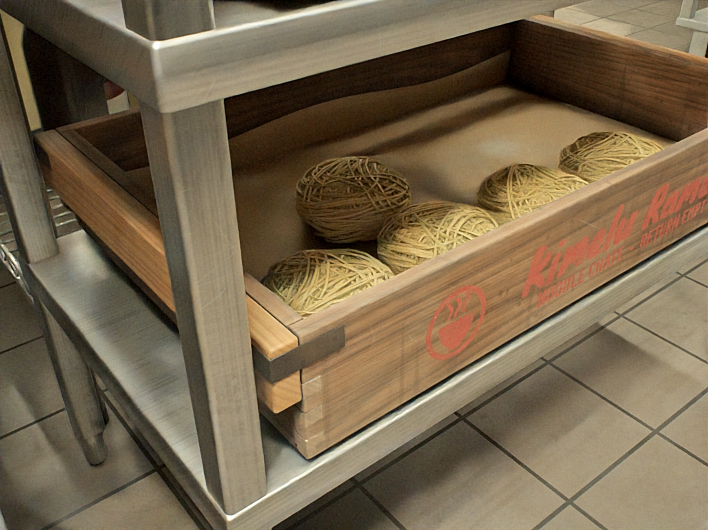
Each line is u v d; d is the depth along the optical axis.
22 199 0.622
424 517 0.738
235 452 0.406
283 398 0.414
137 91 0.305
